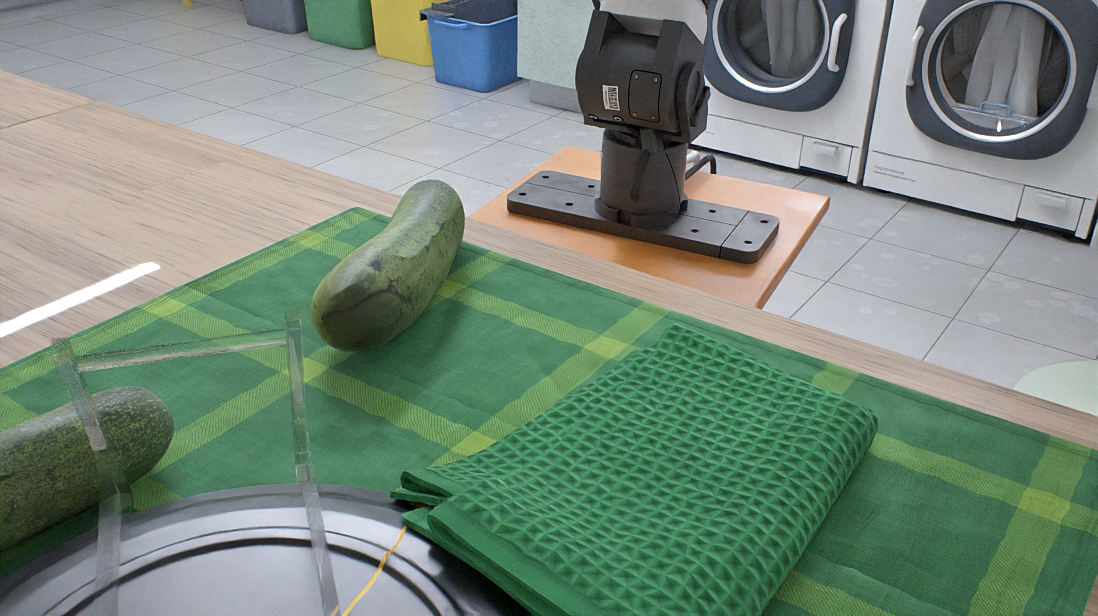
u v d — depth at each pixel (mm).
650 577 345
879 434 457
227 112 3536
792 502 387
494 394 478
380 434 450
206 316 534
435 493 387
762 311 553
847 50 2879
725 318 545
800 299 2472
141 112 3517
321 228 628
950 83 3072
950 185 2892
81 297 550
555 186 838
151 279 569
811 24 3132
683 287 574
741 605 346
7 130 764
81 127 773
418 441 446
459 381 487
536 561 340
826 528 403
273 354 504
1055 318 2418
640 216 771
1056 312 2443
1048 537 401
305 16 4423
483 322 535
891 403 479
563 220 799
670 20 701
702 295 567
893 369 506
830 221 2864
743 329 536
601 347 516
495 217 808
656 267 740
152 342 511
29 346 507
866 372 503
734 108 3167
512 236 626
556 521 362
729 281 724
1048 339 2334
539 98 3681
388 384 483
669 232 767
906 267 2630
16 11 4627
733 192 861
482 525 350
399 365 497
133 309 538
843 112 2980
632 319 540
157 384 479
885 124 2925
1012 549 395
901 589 375
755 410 438
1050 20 2561
